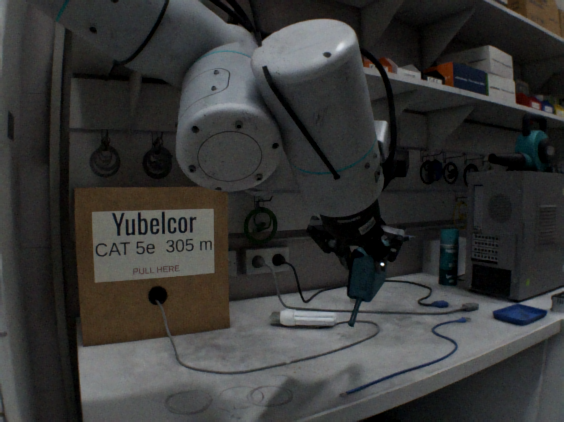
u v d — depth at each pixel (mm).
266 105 373
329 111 346
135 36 369
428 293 1263
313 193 434
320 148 376
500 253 1143
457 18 1379
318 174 404
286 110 342
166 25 374
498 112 1493
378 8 1315
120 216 837
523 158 1227
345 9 1369
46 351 959
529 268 1117
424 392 686
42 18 921
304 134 360
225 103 344
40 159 943
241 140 360
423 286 1342
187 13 388
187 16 389
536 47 1660
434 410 1298
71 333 991
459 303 1137
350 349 832
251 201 1207
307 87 327
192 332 922
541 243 1144
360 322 1004
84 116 974
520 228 1090
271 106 363
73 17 348
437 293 1259
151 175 1031
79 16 347
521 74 1924
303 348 841
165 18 371
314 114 347
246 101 353
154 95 1057
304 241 1322
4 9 619
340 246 558
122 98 1017
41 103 937
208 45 420
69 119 973
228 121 345
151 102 1054
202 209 924
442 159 1599
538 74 1842
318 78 322
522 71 1921
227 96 353
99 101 989
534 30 1470
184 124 351
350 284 605
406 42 1512
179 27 385
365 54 437
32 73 921
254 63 347
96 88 984
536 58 1811
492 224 1176
